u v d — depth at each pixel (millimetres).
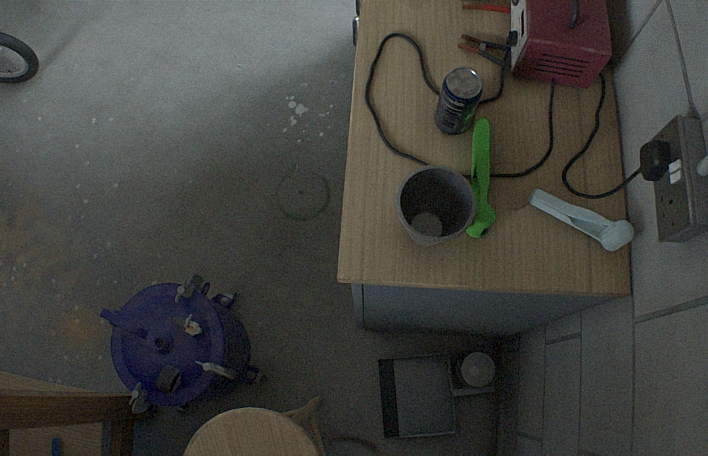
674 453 614
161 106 1880
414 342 1669
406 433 1591
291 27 1968
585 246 823
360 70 901
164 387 1173
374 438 1591
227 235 1754
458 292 881
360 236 825
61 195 1789
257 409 1044
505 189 847
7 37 1598
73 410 1094
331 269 1727
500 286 806
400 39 919
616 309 859
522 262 816
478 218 770
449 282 807
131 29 1975
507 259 817
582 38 787
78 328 1666
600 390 888
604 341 895
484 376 1531
